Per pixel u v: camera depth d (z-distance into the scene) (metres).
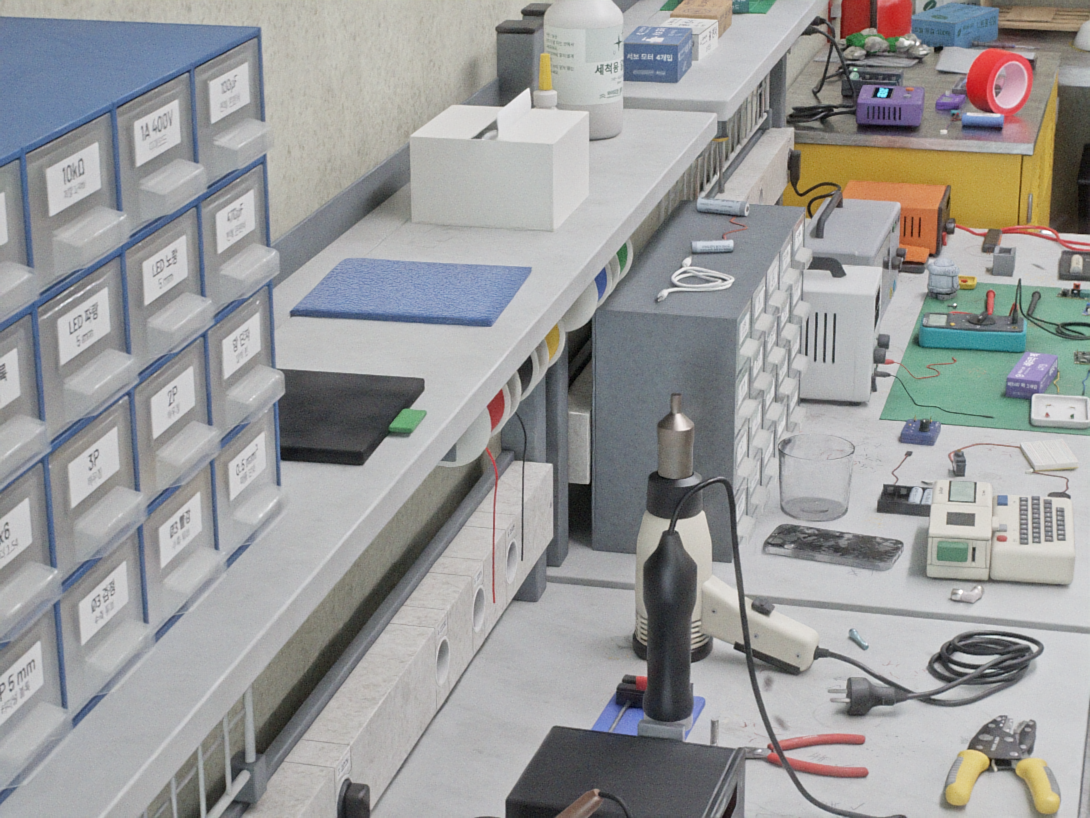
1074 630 2.588
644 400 2.711
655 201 2.193
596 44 2.314
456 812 2.207
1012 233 4.071
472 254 1.969
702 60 2.718
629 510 2.758
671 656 2.059
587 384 2.822
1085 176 5.380
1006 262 3.824
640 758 2.036
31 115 1.133
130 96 1.181
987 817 2.192
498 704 2.414
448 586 2.272
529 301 1.844
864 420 3.199
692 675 2.474
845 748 2.321
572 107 2.334
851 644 2.542
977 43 5.375
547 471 2.558
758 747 2.310
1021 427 3.164
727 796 1.988
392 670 2.102
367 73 2.164
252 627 1.286
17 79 1.212
